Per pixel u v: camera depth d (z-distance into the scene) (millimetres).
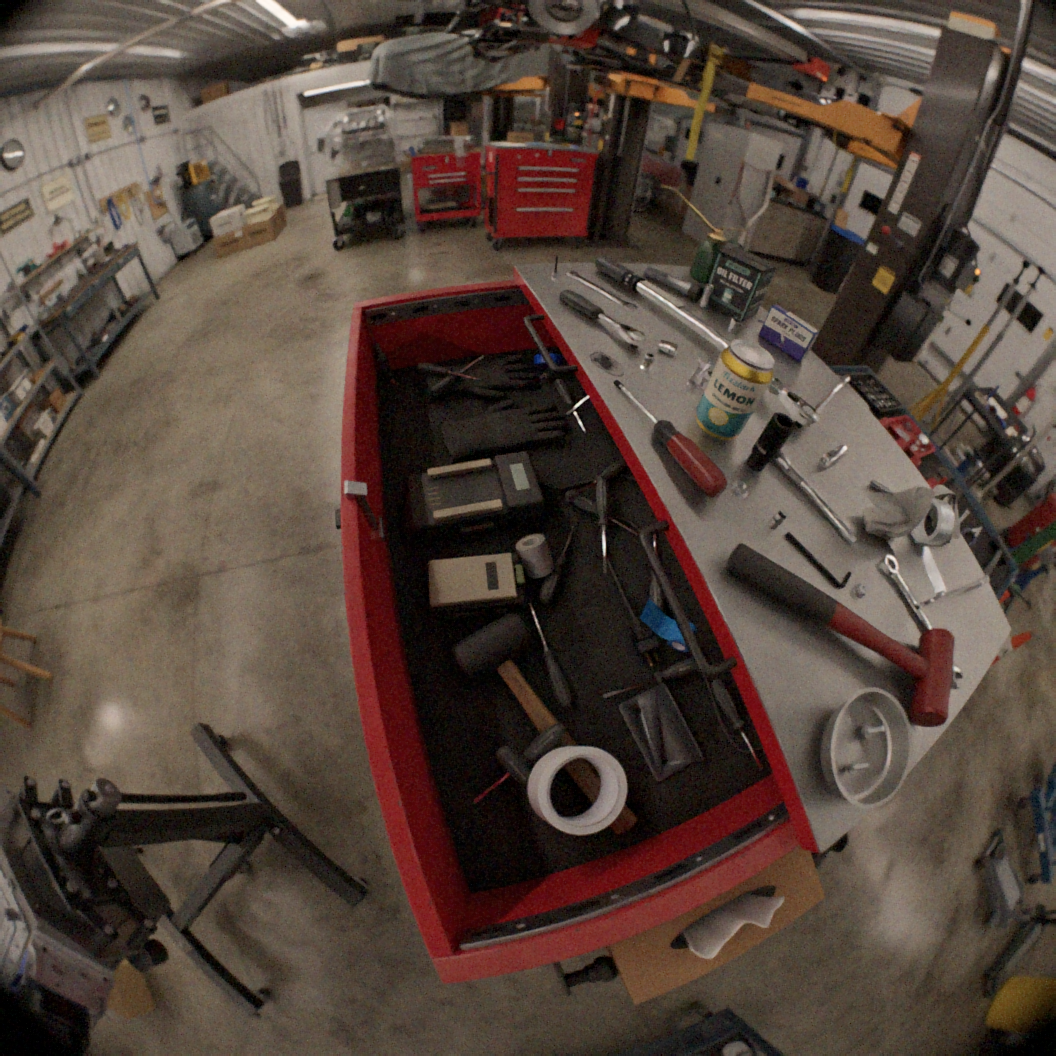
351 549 389
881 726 238
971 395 1424
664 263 3807
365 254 3552
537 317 636
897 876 790
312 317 2727
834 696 292
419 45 2383
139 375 2319
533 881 332
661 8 2507
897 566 370
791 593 329
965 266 917
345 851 931
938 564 387
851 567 377
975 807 879
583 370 538
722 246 712
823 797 237
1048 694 1150
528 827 379
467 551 591
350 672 1318
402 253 3541
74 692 952
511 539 608
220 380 2249
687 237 4663
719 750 440
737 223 4047
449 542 597
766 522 405
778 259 4735
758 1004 548
